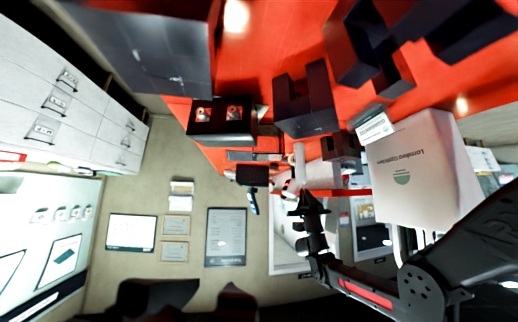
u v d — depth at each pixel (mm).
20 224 850
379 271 1898
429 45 83
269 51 166
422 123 264
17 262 843
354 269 316
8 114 564
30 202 892
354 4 93
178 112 301
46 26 778
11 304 848
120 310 84
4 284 811
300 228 492
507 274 126
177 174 1822
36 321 965
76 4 57
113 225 1517
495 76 168
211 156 686
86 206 1344
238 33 145
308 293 1679
